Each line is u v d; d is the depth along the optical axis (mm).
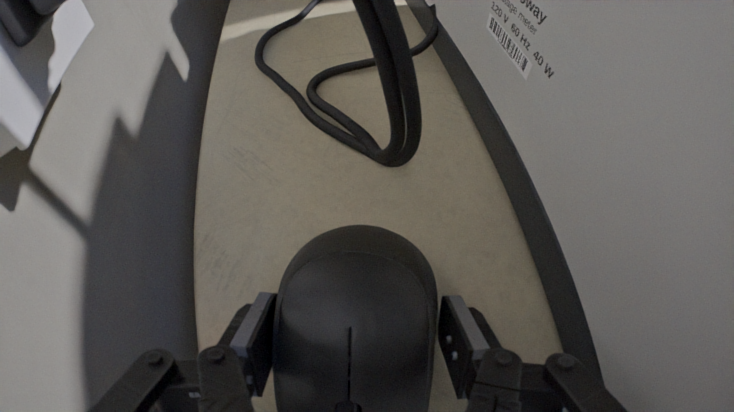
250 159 176
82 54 111
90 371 91
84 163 118
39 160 84
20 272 66
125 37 153
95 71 125
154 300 163
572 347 112
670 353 59
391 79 106
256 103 196
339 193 165
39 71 57
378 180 169
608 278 88
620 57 65
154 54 196
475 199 163
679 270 58
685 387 51
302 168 172
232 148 180
